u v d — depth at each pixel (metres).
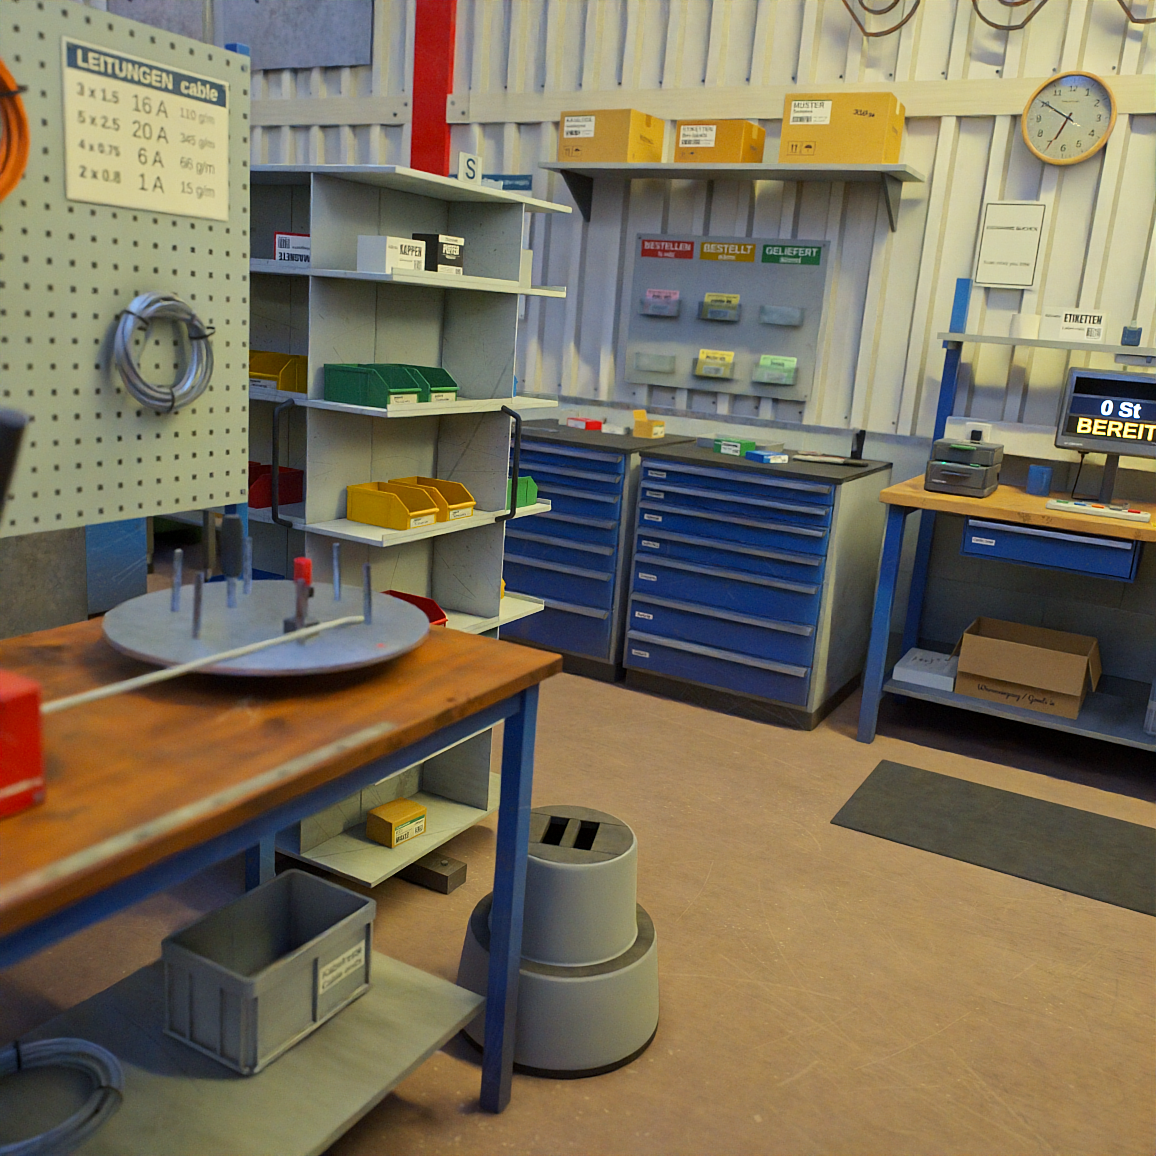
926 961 2.565
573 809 2.287
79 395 1.702
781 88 4.292
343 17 5.214
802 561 3.802
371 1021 1.852
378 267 2.173
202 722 1.417
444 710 1.532
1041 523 3.443
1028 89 3.878
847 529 3.902
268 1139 1.578
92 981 2.256
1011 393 4.077
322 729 1.425
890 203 4.037
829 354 4.412
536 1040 2.066
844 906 2.783
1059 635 3.969
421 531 2.337
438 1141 1.899
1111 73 3.780
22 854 1.063
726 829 3.156
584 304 4.906
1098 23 3.774
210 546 5.171
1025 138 3.868
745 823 3.204
